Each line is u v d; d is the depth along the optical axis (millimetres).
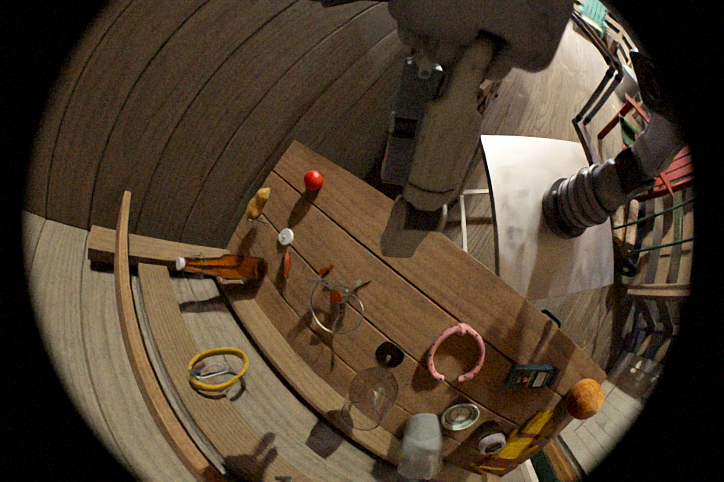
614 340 457
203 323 368
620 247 558
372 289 440
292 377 373
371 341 415
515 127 1141
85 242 156
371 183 1388
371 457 264
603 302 630
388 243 84
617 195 173
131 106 184
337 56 549
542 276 429
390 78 826
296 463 182
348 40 523
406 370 373
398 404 355
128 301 131
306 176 503
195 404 158
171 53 190
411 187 54
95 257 157
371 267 452
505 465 160
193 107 329
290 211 561
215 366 292
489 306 347
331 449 254
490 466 181
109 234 213
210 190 514
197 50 237
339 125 802
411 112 80
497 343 320
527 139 512
